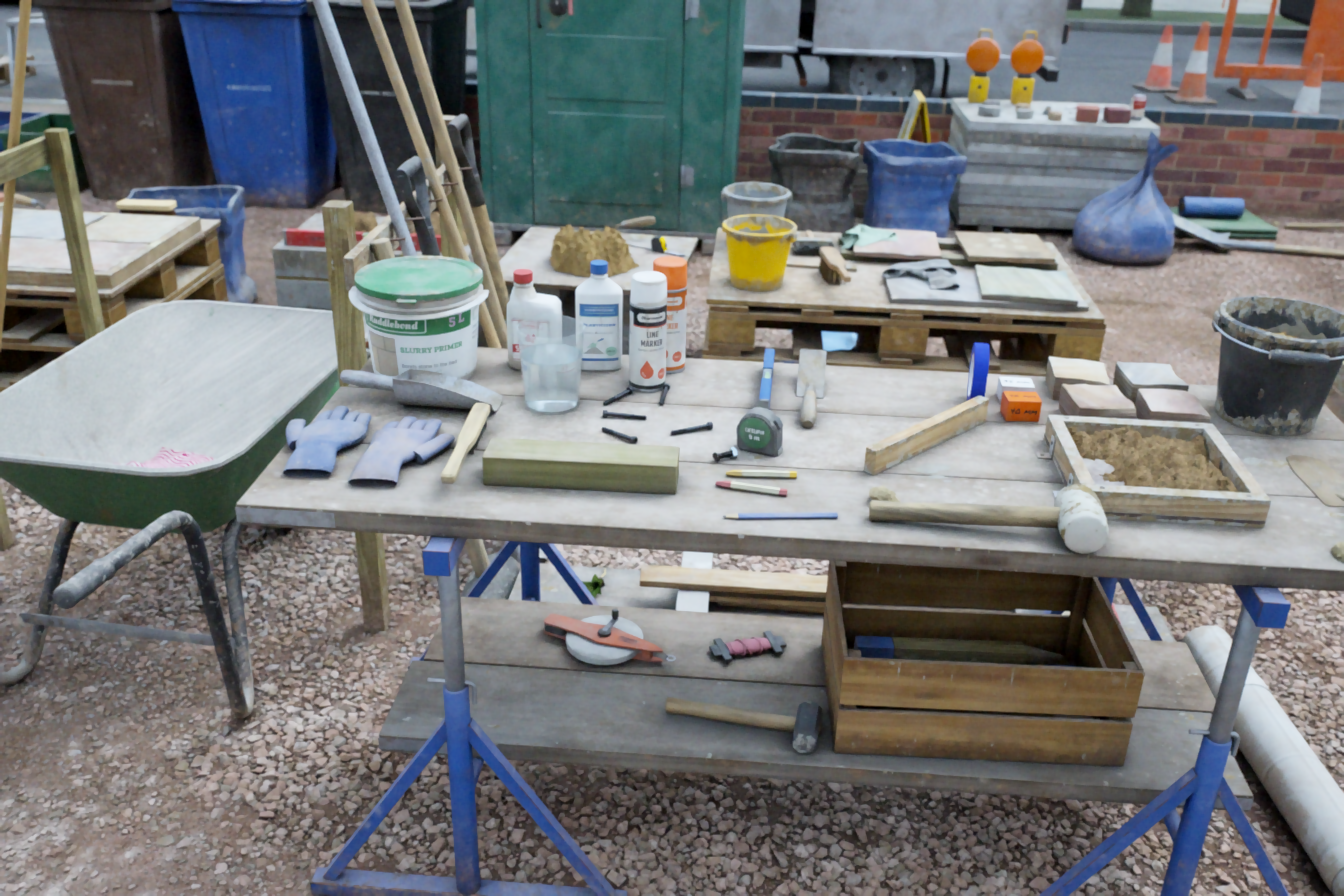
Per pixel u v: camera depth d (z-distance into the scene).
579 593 2.633
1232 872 2.299
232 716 2.621
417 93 5.864
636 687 2.296
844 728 2.116
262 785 2.441
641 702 2.256
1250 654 1.826
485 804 2.395
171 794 2.404
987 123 5.869
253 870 2.230
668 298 2.268
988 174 5.979
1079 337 3.729
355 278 2.201
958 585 2.355
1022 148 5.920
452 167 3.131
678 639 2.438
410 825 2.348
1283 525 1.861
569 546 3.295
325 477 1.919
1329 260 5.874
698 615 2.517
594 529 1.810
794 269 4.047
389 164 6.059
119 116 6.043
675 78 5.348
